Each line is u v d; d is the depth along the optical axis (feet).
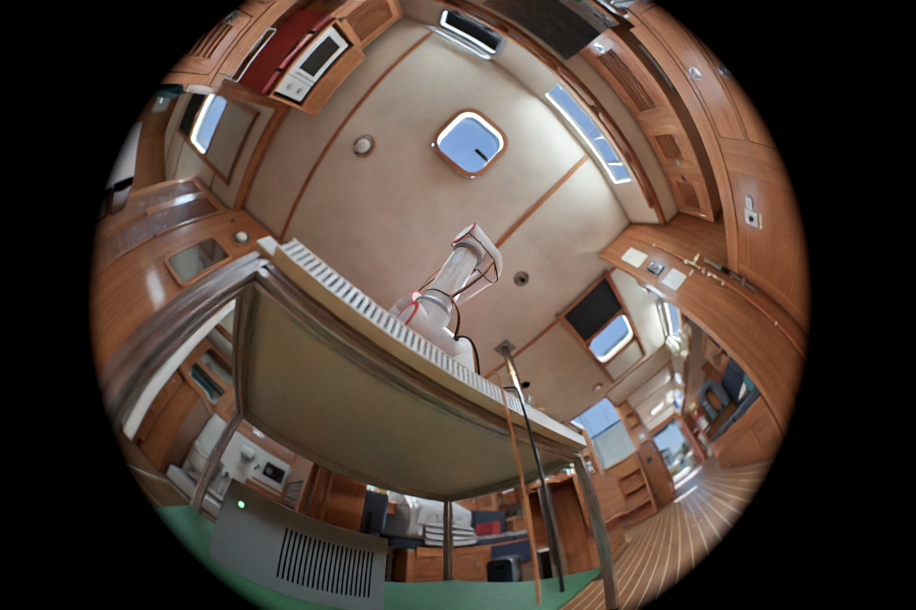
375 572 0.599
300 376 1.223
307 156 3.704
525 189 4.197
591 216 4.342
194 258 2.190
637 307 5.574
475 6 1.279
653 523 1.868
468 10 1.418
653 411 10.133
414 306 1.765
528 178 4.065
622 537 1.825
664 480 3.786
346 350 0.971
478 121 3.681
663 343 6.426
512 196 4.303
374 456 1.806
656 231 3.377
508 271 5.167
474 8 1.320
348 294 0.958
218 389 4.230
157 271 1.301
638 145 2.439
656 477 4.231
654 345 6.471
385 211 4.476
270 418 1.633
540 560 2.033
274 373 1.234
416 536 3.324
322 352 1.104
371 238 4.760
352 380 1.208
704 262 2.038
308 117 3.208
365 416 1.405
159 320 0.246
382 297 5.491
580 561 1.285
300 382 1.255
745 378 0.856
